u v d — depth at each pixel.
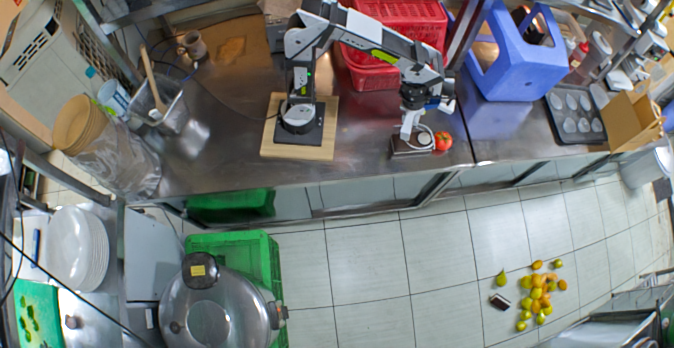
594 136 0.998
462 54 0.954
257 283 1.133
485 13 0.763
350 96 1.008
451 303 1.563
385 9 0.758
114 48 0.688
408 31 0.771
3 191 0.379
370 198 1.384
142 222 1.021
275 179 0.919
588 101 1.053
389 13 0.751
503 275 1.556
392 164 0.939
